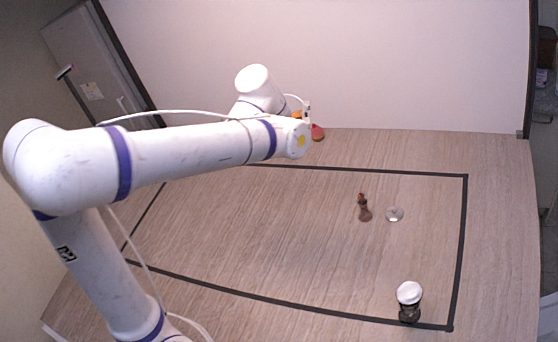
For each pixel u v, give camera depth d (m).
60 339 1.264
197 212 1.565
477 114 1.335
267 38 1.454
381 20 1.220
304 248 1.278
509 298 0.897
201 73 1.722
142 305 0.812
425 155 1.401
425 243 1.138
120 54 1.770
